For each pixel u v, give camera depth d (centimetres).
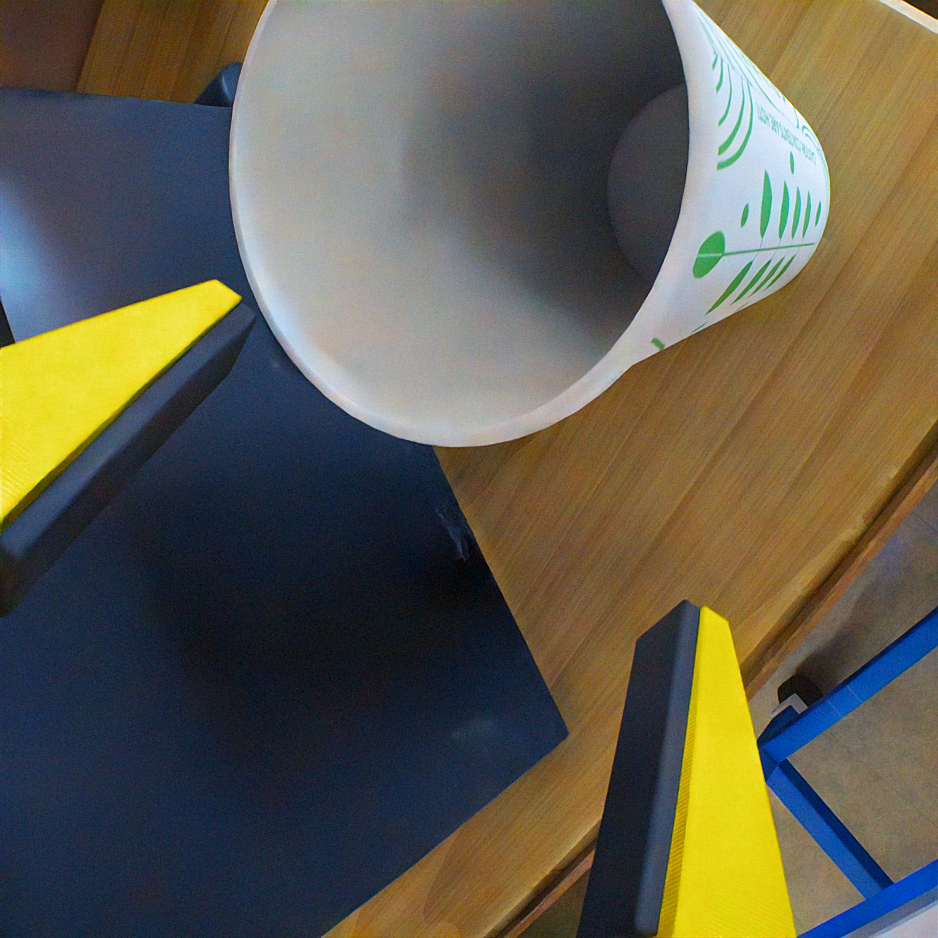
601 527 24.0
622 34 17.0
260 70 13.5
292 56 13.7
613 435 23.3
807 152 16.5
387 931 32.5
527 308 17.8
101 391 5.9
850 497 20.0
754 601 21.9
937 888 33.0
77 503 5.4
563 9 15.6
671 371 22.1
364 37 14.3
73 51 33.7
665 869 5.8
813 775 116.0
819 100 18.8
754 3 19.1
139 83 32.0
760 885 5.9
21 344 5.7
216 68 29.4
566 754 26.0
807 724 94.1
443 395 13.9
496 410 13.0
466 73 16.4
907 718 107.2
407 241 16.6
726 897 5.7
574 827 26.3
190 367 6.6
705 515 22.2
